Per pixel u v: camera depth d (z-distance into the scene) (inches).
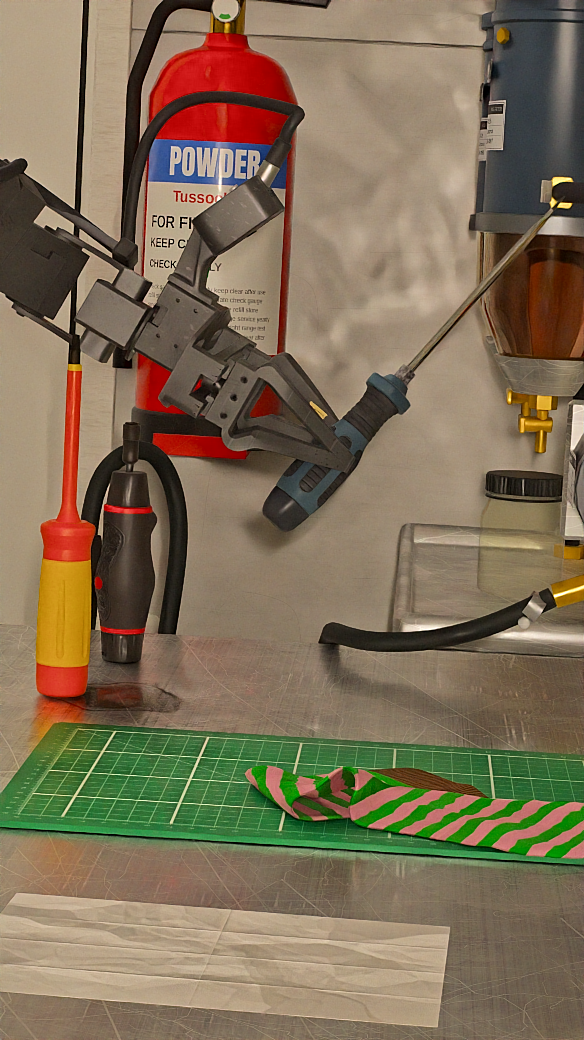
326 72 97.14
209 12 97.09
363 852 43.33
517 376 73.89
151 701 55.52
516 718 55.93
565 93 71.58
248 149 91.21
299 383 58.04
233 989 35.25
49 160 99.17
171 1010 34.21
